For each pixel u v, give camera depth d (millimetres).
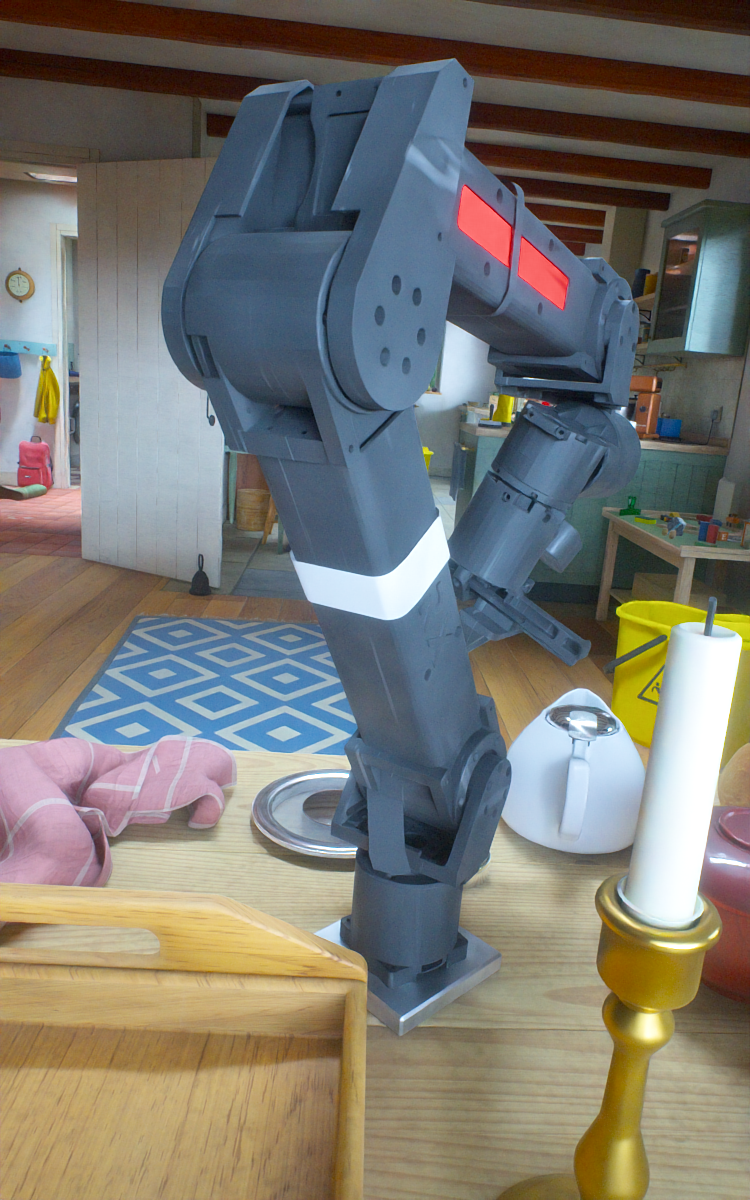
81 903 401
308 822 629
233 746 2491
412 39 3366
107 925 405
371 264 261
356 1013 393
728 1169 370
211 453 4133
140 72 3947
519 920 533
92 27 3296
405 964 448
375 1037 427
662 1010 271
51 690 2810
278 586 4454
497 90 3898
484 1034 436
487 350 10473
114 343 4272
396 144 269
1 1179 329
